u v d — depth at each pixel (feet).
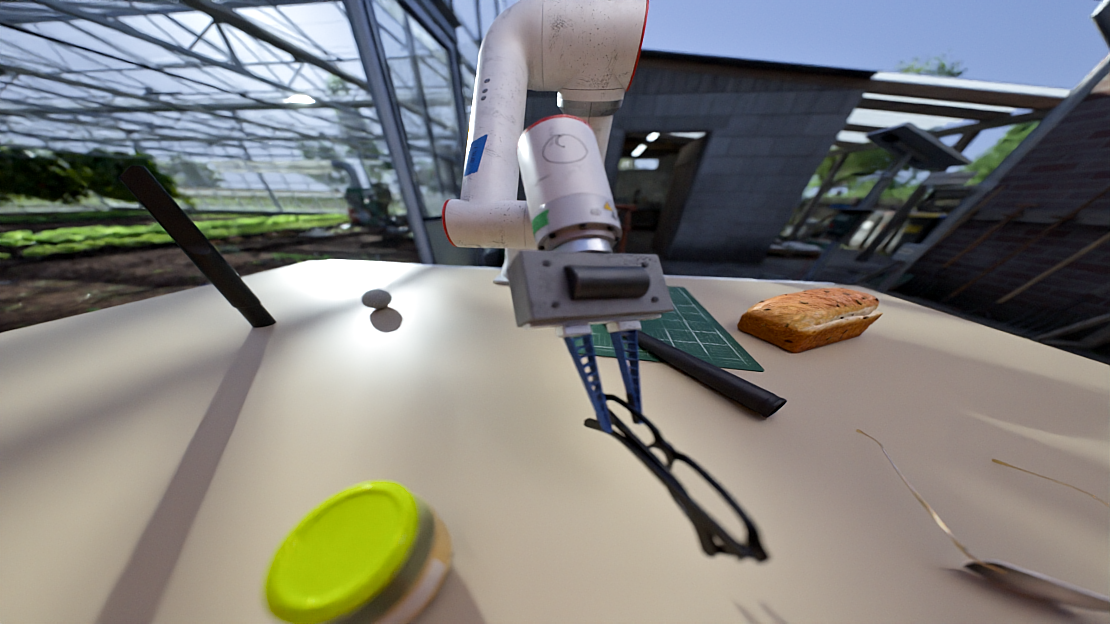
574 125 0.735
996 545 0.656
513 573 0.591
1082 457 0.892
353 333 1.593
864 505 0.737
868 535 0.671
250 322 1.610
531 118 10.967
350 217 25.908
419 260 12.733
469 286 2.460
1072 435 0.977
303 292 2.233
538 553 0.625
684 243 13.388
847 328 1.488
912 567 0.613
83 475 0.776
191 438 0.898
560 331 0.690
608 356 1.401
